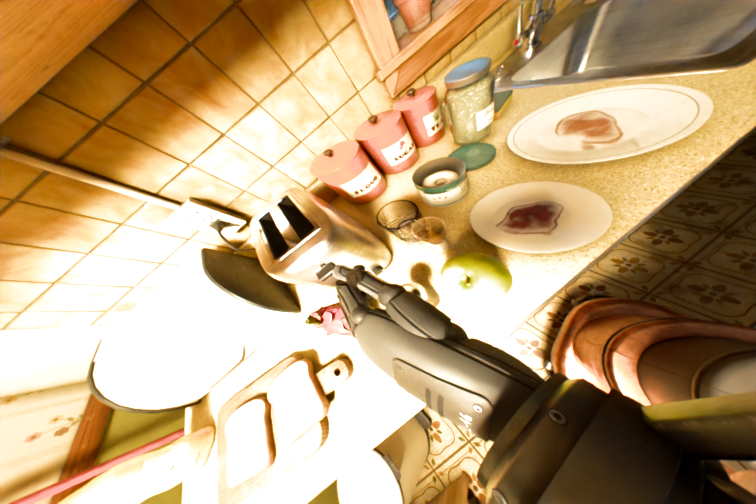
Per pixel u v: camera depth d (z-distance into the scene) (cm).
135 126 31.4
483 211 34.8
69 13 18.8
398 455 67.4
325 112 45.6
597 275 87.4
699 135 27.2
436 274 34.0
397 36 50.2
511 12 54.2
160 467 30.9
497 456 5.2
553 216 29.8
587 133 34.1
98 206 35.1
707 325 41.3
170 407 39.7
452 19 45.7
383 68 44.5
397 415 26.4
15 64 19.1
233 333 38.1
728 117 26.7
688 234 81.1
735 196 80.6
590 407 5.2
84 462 45.7
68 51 22.7
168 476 31.3
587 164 32.0
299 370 33.3
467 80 33.4
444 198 37.7
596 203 27.2
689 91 29.0
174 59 29.4
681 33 48.2
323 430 28.4
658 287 77.4
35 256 34.8
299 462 27.4
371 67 44.5
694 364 33.1
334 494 67.3
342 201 59.0
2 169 27.4
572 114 37.5
